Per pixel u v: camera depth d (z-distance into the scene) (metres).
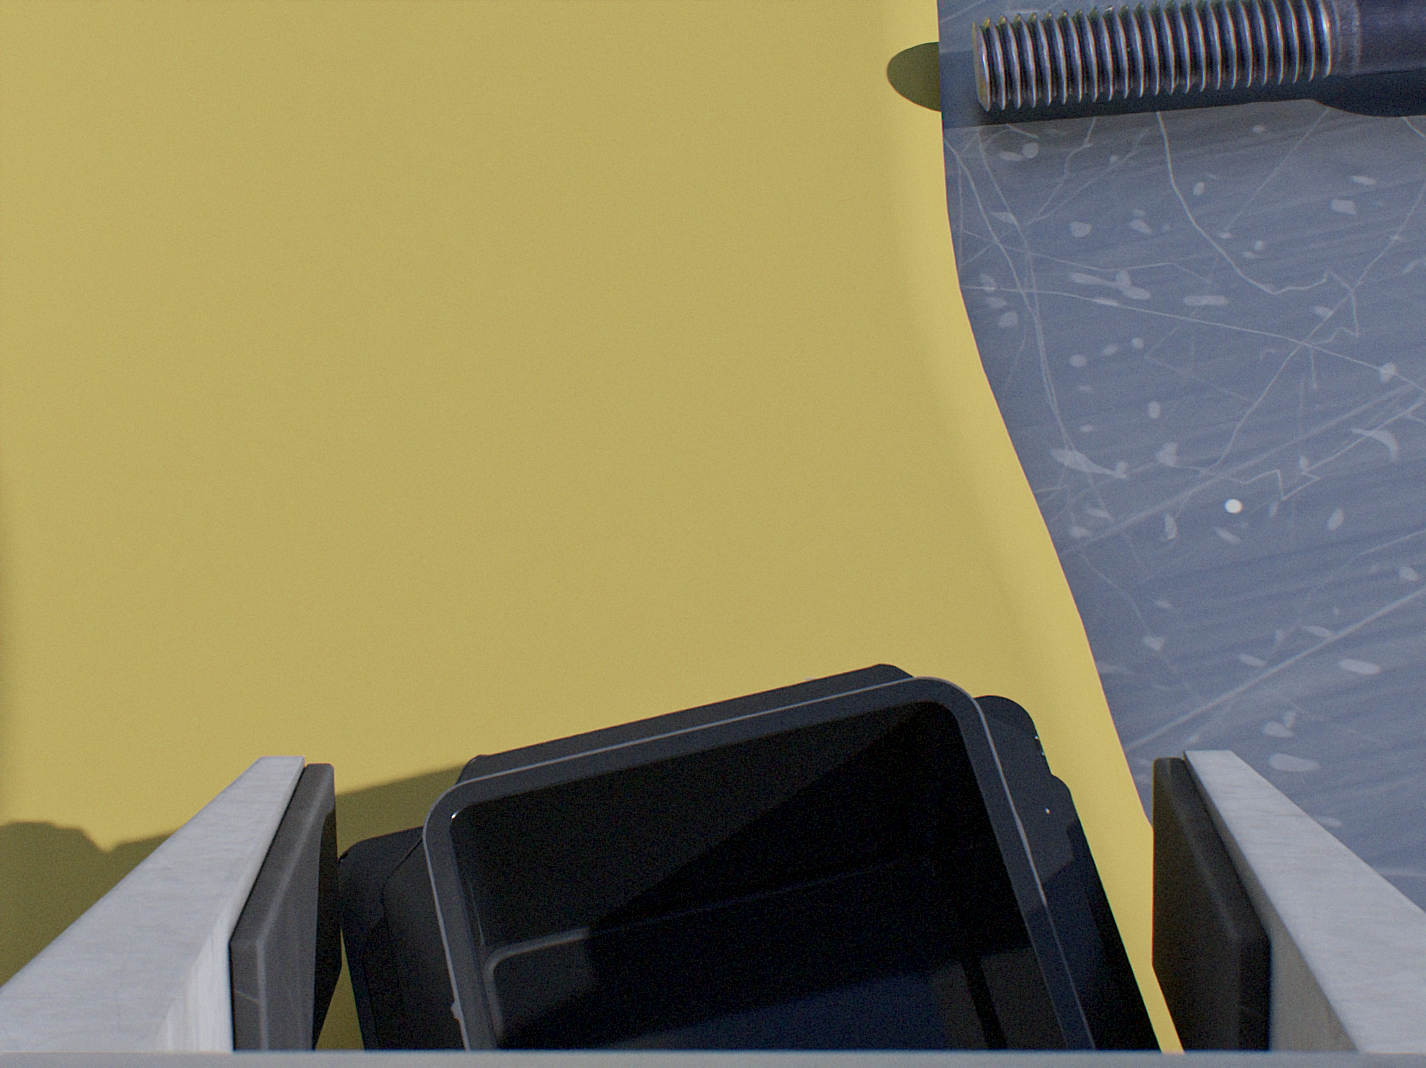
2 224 0.249
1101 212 0.243
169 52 0.259
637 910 0.204
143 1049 0.146
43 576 0.231
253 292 0.244
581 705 0.220
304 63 0.257
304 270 0.245
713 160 0.247
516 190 0.247
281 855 0.182
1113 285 0.239
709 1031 0.200
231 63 0.258
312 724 0.221
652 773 0.188
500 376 0.237
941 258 0.239
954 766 0.191
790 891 0.205
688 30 0.255
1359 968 0.153
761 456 0.230
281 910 0.176
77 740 0.222
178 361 0.241
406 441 0.234
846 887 0.205
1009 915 0.183
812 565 0.224
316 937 0.190
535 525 0.229
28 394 0.240
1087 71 0.243
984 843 0.186
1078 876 0.184
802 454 0.230
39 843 0.217
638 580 0.225
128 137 0.254
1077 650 0.218
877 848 0.204
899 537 0.225
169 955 0.160
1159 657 0.220
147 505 0.233
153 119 0.255
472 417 0.235
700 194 0.245
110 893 0.171
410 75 0.256
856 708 0.188
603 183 0.247
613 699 0.220
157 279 0.246
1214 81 0.244
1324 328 0.235
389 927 0.186
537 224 0.245
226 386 0.239
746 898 0.205
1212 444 0.230
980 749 0.185
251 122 0.254
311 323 0.242
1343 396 0.231
